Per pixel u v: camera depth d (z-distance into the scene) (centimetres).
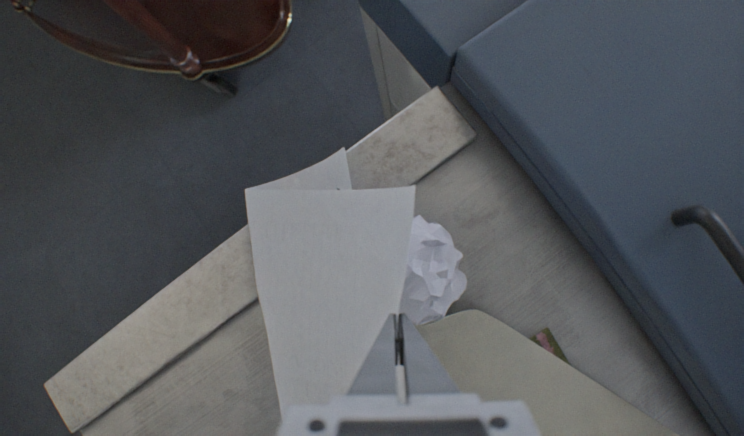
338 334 32.8
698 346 29.5
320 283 33.7
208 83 129.5
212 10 125.9
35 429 133.3
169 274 134.5
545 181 35.4
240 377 39.3
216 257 39.5
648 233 30.8
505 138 37.0
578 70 32.5
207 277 39.4
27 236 141.1
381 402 18.5
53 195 141.7
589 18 32.9
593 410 35.7
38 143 144.6
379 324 30.6
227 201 135.2
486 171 39.3
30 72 148.6
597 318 37.1
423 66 43.6
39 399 134.3
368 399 18.7
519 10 33.5
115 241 137.4
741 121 30.9
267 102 137.5
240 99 138.5
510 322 37.7
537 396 36.4
